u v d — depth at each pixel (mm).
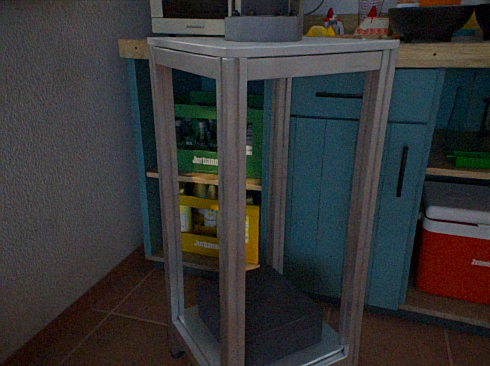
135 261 1791
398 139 1252
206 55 787
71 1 1296
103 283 1599
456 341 1423
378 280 1426
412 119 1222
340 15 1696
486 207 1388
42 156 1249
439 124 1724
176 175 1121
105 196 1546
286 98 1216
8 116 1131
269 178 1323
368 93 922
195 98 1808
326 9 1724
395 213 1330
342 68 836
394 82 1204
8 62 1116
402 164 1230
